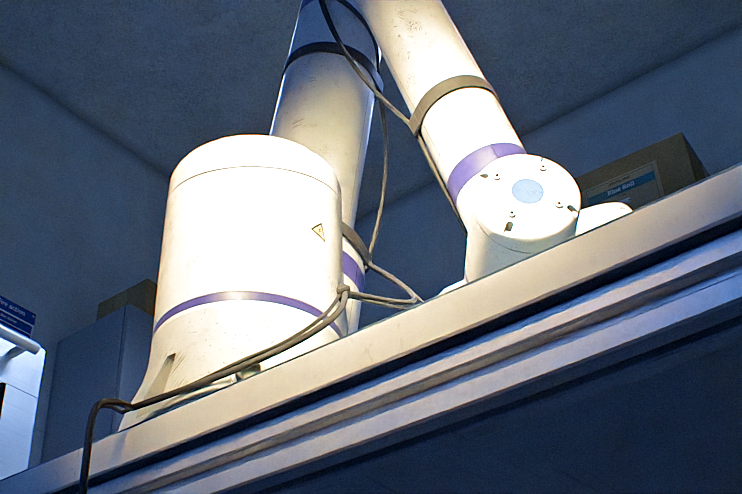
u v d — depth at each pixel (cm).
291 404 62.6
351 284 107.1
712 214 49.6
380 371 59.6
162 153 326.3
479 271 96.7
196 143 323.1
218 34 286.9
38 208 282.2
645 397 63.6
